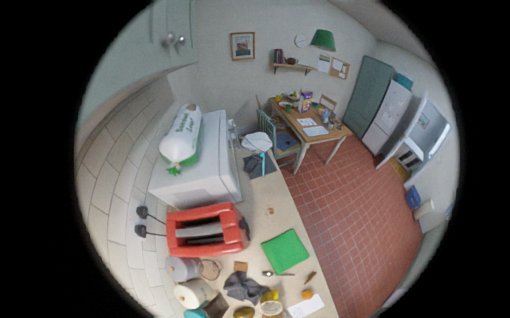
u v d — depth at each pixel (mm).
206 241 288
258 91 1684
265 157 677
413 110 843
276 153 1267
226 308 144
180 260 205
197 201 388
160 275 127
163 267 170
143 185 269
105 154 92
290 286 254
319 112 1394
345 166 1777
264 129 1168
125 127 186
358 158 1913
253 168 635
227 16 607
